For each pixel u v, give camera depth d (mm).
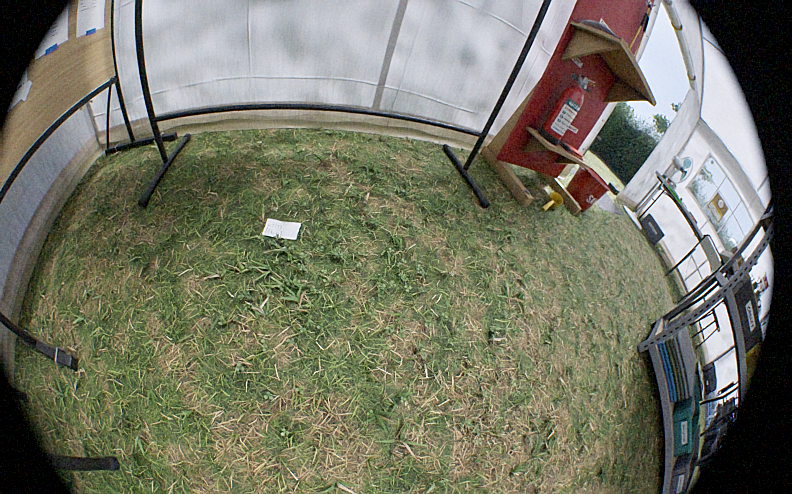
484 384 430
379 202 704
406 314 501
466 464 314
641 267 1080
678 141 1097
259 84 706
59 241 282
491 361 468
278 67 673
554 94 724
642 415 369
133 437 173
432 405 388
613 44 320
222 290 428
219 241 495
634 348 578
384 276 534
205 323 377
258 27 518
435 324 500
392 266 556
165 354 309
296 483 248
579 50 472
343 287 507
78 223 353
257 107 552
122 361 254
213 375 324
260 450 270
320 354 408
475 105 953
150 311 343
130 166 559
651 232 1721
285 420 317
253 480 229
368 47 684
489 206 847
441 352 462
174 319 356
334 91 814
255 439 280
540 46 668
